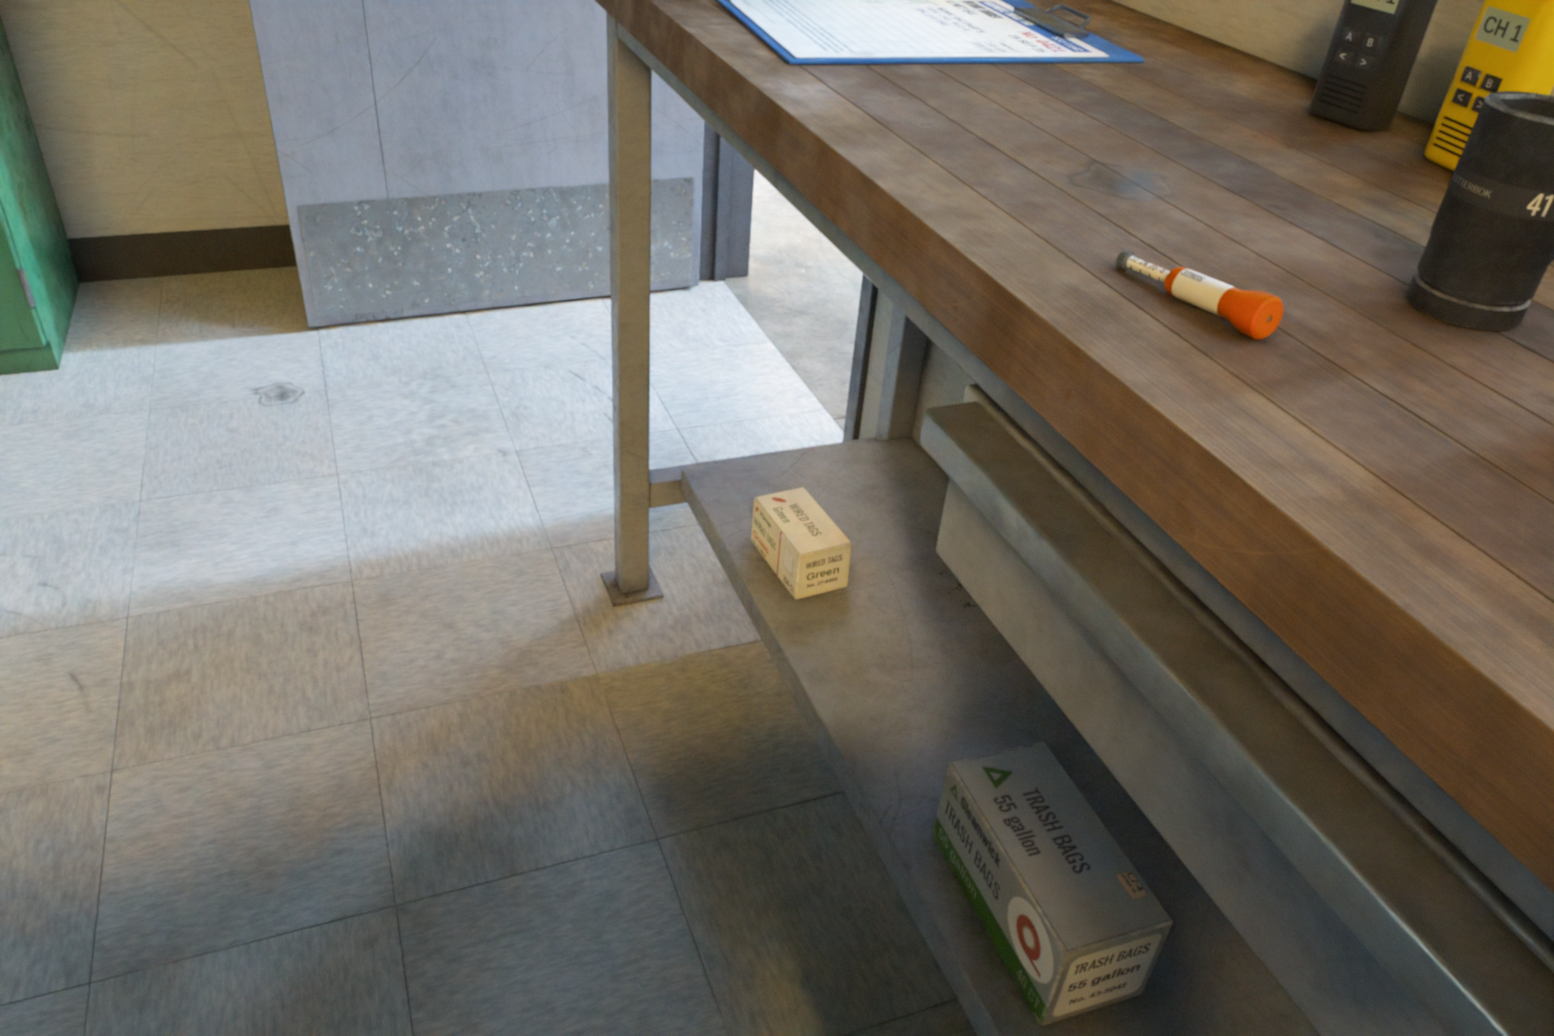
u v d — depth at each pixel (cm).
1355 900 41.3
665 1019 120.2
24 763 141.8
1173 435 46.6
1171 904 109.8
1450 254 55.6
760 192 325.8
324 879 131.2
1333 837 42.3
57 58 225.8
